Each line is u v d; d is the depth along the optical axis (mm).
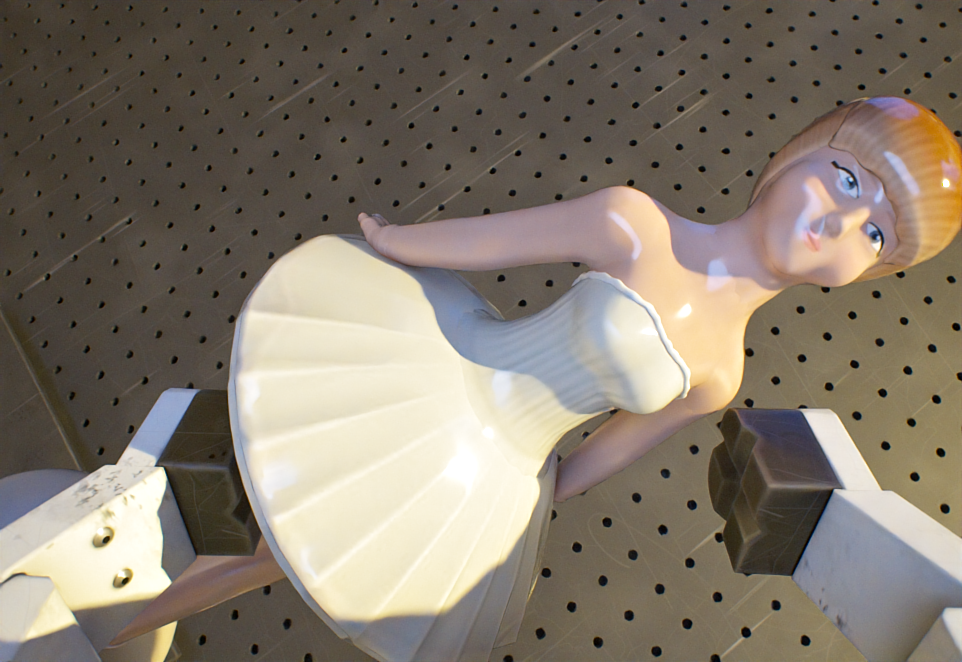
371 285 93
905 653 77
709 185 494
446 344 91
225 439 87
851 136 77
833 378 441
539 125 521
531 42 549
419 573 83
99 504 77
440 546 84
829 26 533
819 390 439
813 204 77
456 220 96
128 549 81
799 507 84
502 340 92
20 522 74
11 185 540
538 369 88
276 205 515
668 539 417
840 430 90
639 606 406
